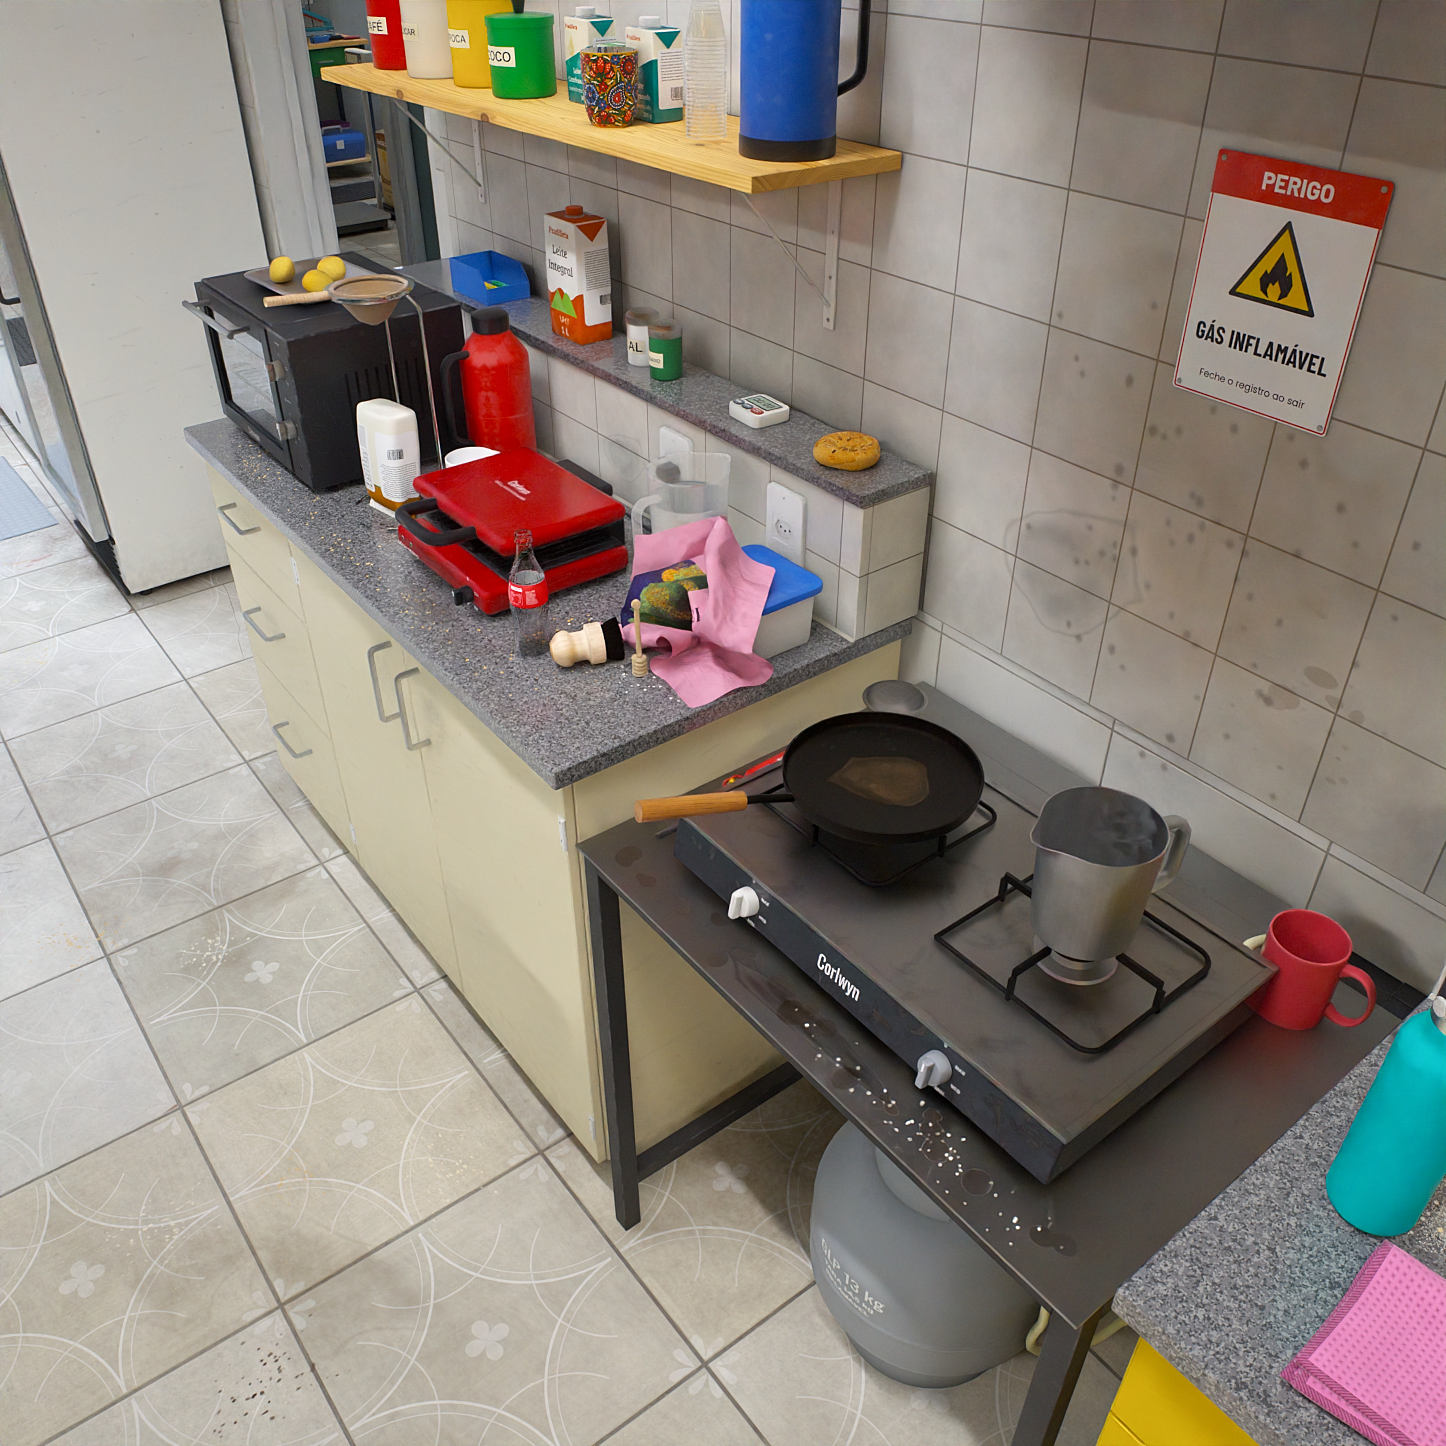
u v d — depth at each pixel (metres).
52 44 2.844
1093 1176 1.127
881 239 1.578
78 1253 1.913
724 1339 1.812
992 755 1.658
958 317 1.523
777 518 1.732
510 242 2.335
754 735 1.693
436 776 1.902
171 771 2.944
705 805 1.313
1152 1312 0.915
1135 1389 0.994
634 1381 1.760
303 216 3.341
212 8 3.017
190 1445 1.676
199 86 3.082
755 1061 2.100
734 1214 1.983
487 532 1.721
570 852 1.577
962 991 1.214
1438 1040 0.858
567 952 1.710
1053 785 1.605
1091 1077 1.127
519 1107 2.154
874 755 1.460
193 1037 2.277
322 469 2.064
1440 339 1.080
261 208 3.375
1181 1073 1.200
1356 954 1.363
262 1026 2.301
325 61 7.965
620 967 1.629
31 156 2.926
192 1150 2.075
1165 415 1.337
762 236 1.758
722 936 1.381
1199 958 1.249
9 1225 1.951
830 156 1.461
